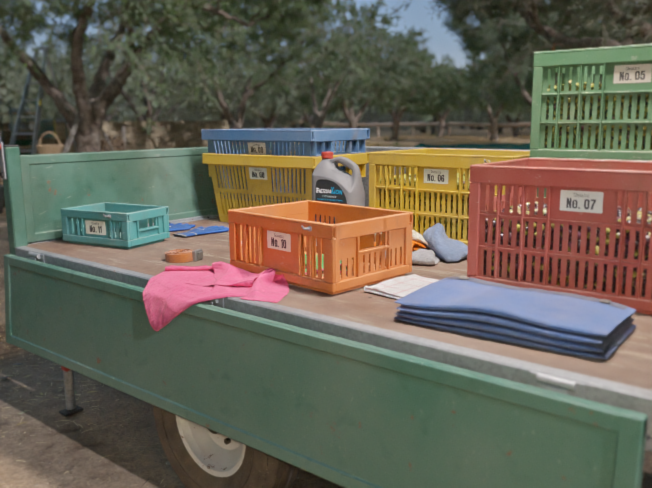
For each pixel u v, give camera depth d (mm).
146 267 1879
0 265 4856
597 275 1440
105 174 2452
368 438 1270
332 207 1919
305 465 1375
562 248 1478
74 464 2023
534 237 1523
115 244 2151
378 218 1632
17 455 2079
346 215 1883
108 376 1825
